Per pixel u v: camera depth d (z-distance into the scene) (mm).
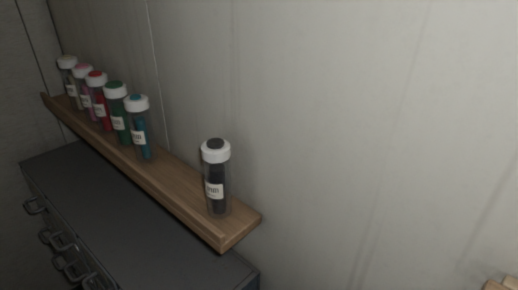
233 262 498
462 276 266
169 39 411
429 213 264
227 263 496
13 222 747
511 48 188
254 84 340
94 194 610
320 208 347
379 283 332
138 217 567
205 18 351
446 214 254
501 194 222
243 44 328
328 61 271
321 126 303
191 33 377
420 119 239
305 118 312
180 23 383
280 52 301
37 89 681
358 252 335
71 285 931
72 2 560
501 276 244
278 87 319
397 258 304
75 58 586
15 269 792
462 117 219
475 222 241
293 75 301
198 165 488
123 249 510
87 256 533
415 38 220
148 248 513
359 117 272
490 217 233
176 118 477
